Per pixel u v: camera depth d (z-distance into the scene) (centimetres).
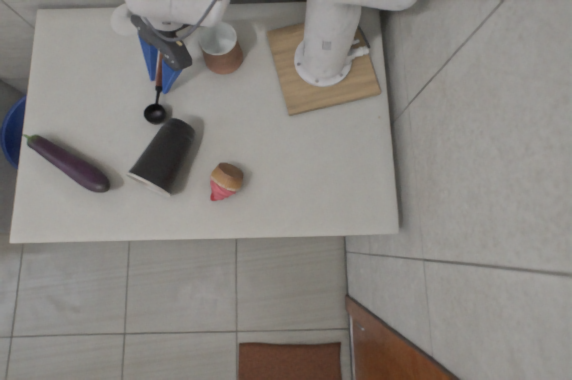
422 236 63.8
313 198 71.7
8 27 88.6
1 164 114.8
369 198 71.6
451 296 53.2
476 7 44.7
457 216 50.9
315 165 73.0
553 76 32.5
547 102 33.3
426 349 63.2
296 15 79.6
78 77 77.2
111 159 73.6
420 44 62.4
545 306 34.2
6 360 136.2
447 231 54.1
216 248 143.6
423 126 62.2
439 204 56.6
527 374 37.1
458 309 51.2
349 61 73.6
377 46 78.0
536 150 34.9
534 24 34.8
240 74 77.0
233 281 141.1
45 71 77.5
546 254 33.9
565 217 31.6
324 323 137.8
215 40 76.8
